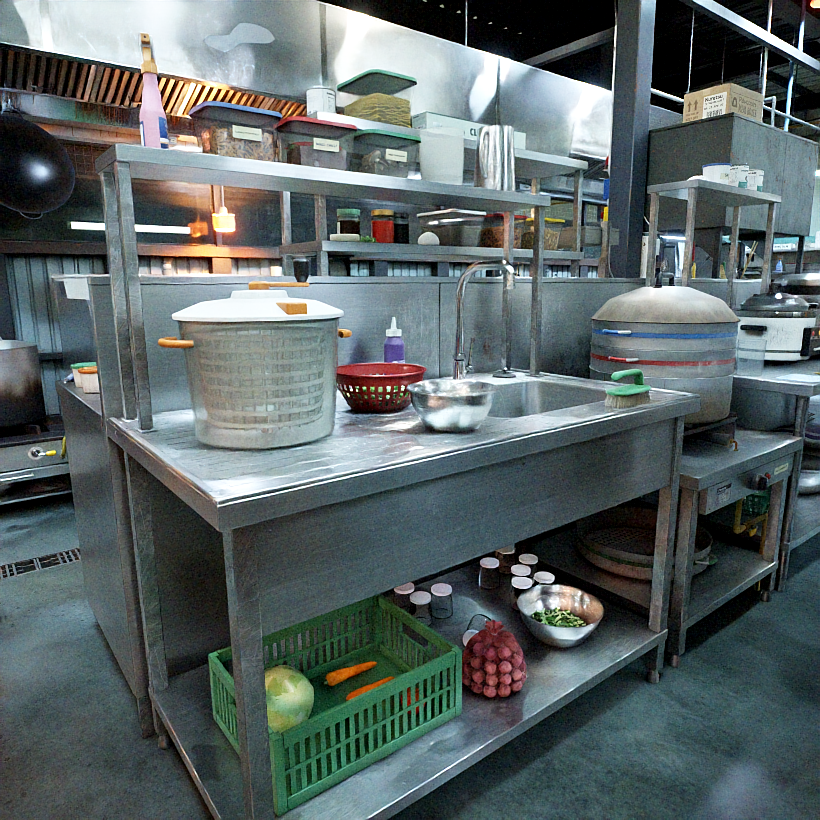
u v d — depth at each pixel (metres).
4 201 3.162
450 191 1.635
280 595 0.953
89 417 1.544
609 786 1.407
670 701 1.695
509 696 1.468
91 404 1.560
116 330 1.327
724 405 1.964
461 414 1.200
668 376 1.897
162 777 1.440
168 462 1.013
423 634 1.466
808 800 1.357
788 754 1.494
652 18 3.135
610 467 1.458
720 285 3.024
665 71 6.949
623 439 1.473
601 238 2.541
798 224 3.572
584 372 2.454
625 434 1.475
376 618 1.621
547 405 1.908
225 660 1.376
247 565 0.902
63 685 1.776
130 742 1.552
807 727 1.585
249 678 0.933
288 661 1.487
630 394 1.472
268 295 1.137
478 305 2.045
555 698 1.459
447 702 1.425
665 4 4.953
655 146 3.276
